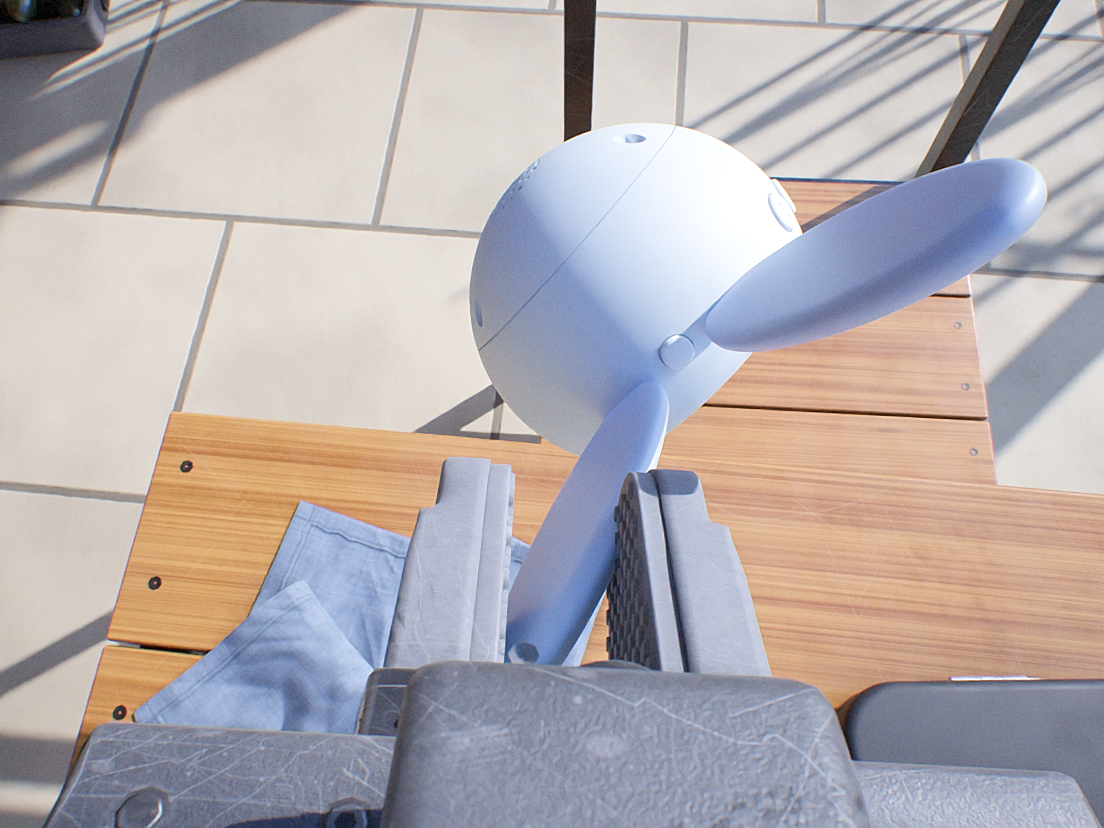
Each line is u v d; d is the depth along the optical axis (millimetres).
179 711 418
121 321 1330
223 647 424
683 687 59
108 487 1227
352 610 432
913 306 784
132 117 1484
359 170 1420
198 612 437
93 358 1308
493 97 1467
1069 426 1201
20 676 1132
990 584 425
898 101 1427
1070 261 1300
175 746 76
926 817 74
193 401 1273
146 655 430
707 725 56
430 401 1257
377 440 468
